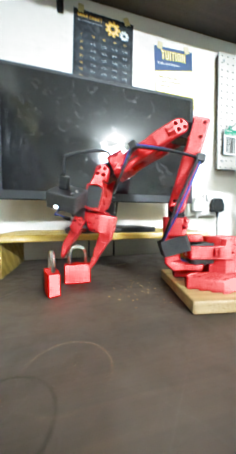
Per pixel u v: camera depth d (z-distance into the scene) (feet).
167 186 1.729
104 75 1.959
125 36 2.009
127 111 1.598
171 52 2.153
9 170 1.369
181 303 0.852
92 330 0.647
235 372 0.469
